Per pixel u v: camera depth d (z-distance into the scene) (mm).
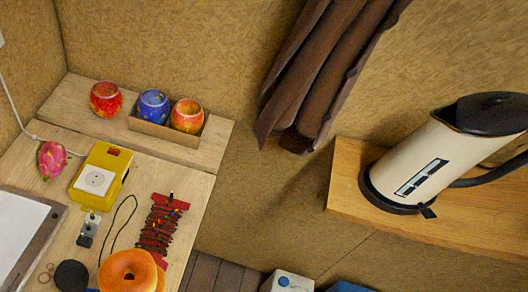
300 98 789
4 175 919
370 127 979
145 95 1026
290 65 853
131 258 602
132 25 952
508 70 839
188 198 930
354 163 968
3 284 748
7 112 921
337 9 658
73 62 1114
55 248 825
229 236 1657
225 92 1026
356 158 978
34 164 946
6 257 779
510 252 851
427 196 843
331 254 1521
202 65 980
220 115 1098
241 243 1676
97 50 1049
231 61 944
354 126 990
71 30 1026
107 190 854
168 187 943
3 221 824
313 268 1659
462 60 828
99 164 896
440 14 779
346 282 1544
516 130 714
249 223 1520
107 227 865
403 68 850
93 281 790
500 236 872
